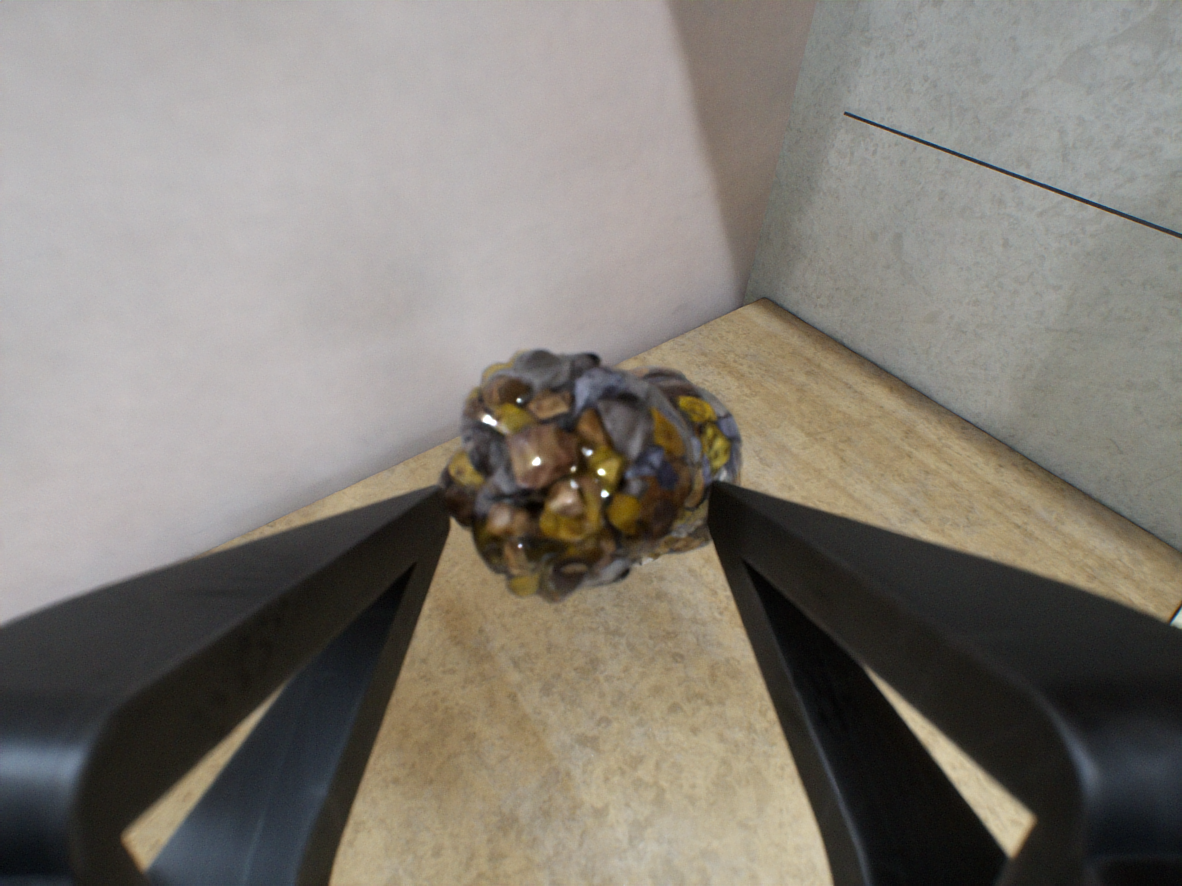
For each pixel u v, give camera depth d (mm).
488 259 333
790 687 84
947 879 68
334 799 74
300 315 288
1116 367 319
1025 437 371
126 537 302
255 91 226
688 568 311
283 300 278
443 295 329
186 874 67
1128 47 266
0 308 219
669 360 428
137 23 196
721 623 291
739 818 235
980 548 325
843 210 406
